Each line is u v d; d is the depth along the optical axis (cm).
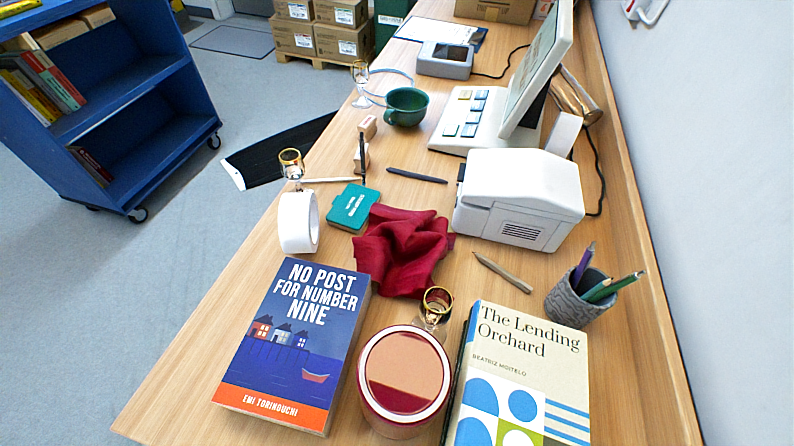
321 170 73.7
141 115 190.4
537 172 54.8
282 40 276.8
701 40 58.0
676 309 48.3
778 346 33.5
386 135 82.5
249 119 236.9
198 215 179.4
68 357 131.4
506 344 41.3
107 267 157.6
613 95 89.4
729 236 42.4
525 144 74.0
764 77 43.2
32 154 138.7
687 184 52.5
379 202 68.1
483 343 41.3
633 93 78.3
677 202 53.7
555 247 59.1
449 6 141.6
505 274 56.9
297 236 52.4
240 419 43.0
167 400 44.1
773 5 44.6
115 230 171.4
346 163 75.4
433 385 35.2
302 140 222.7
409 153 78.4
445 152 78.1
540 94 71.3
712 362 40.4
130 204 164.2
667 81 65.3
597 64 97.4
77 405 121.0
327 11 254.8
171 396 44.5
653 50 73.9
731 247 41.8
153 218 177.2
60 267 156.8
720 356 39.6
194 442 41.3
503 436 35.1
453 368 47.8
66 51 149.9
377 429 39.9
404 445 41.8
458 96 90.4
